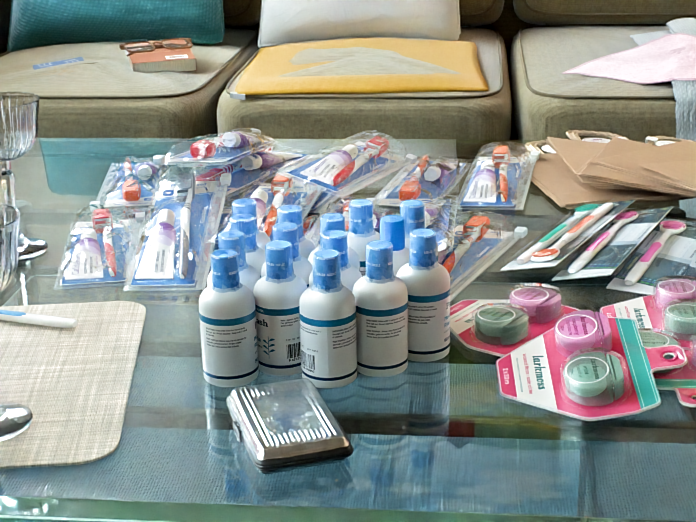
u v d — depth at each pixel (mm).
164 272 1141
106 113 2011
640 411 864
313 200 1375
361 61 2156
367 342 933
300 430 821
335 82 2001
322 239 950
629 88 1957
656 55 2146
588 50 2233
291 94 1992
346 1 2346
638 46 2225
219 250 921
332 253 910
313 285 913
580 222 1228
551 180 1418
